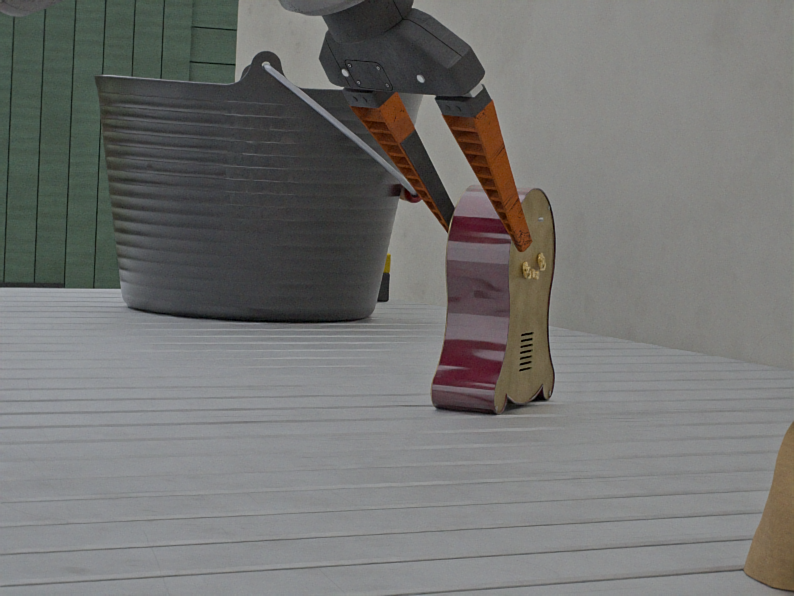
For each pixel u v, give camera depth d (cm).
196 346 169.6
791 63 188.3
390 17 126.1
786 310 188.6
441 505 100.4
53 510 93.0
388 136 137.0
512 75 229.5
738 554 90.8
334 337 183.8
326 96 190.7
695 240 200.5
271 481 104.1
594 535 93.7
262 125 189.8
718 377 166.2
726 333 196.2
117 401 132.1
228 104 189.4
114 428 119.9
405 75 128.0
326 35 131.4
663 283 204.9
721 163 197.1
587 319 216.4
